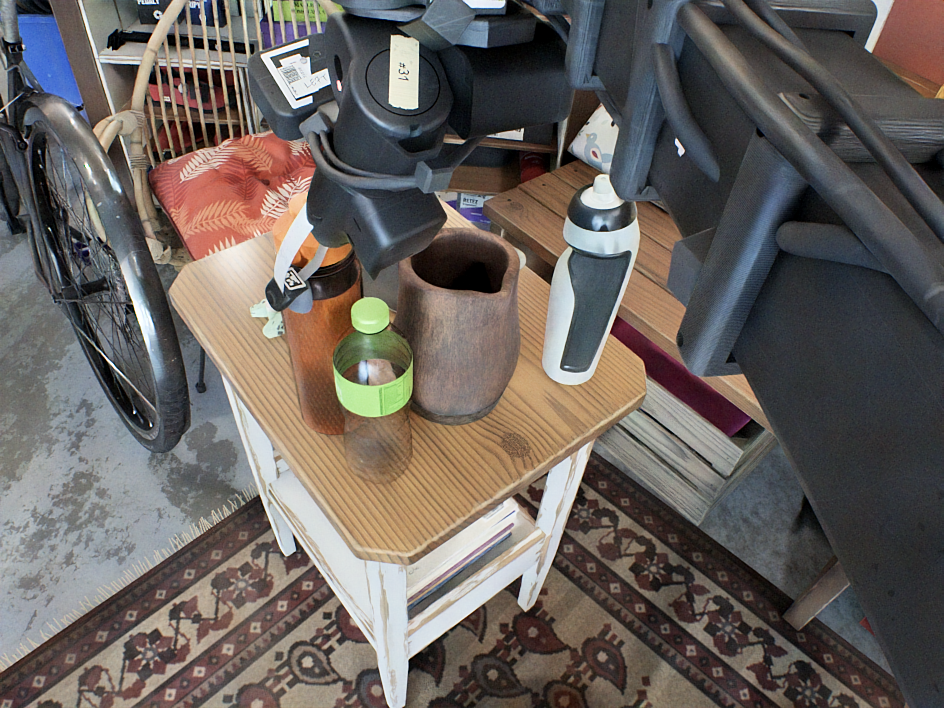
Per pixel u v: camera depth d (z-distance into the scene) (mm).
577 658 1208
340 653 1192
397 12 274
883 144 90
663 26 145
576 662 1203
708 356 135
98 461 1433
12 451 1434
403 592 783
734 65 109
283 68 367
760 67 131
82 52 1658
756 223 112
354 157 312
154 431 1276
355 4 266
